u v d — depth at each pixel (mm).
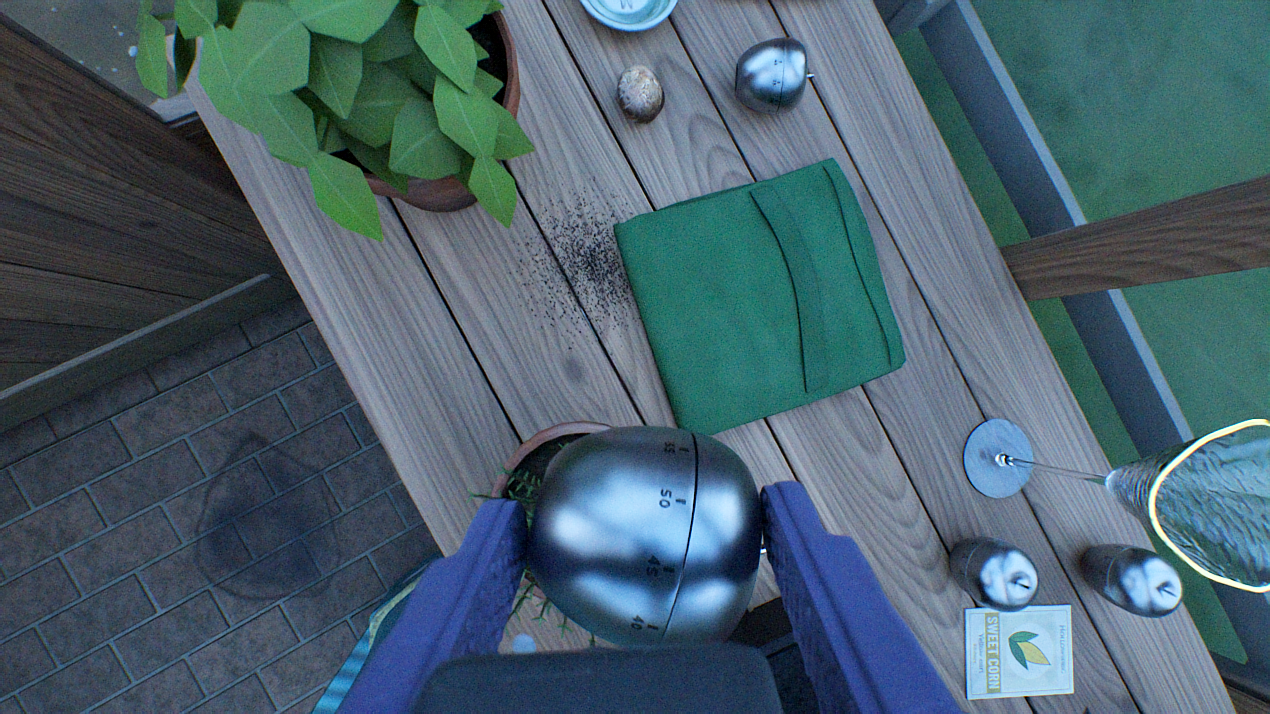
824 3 495
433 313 428
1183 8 1562
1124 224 441
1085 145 1489
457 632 94
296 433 1138
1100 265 439
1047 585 501
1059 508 507
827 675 88
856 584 97
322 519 1135
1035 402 509
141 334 951
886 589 476
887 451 483
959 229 505
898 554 479
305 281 414
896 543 480
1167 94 1538
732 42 479
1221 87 1569
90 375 1002
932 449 490
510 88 311
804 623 101
